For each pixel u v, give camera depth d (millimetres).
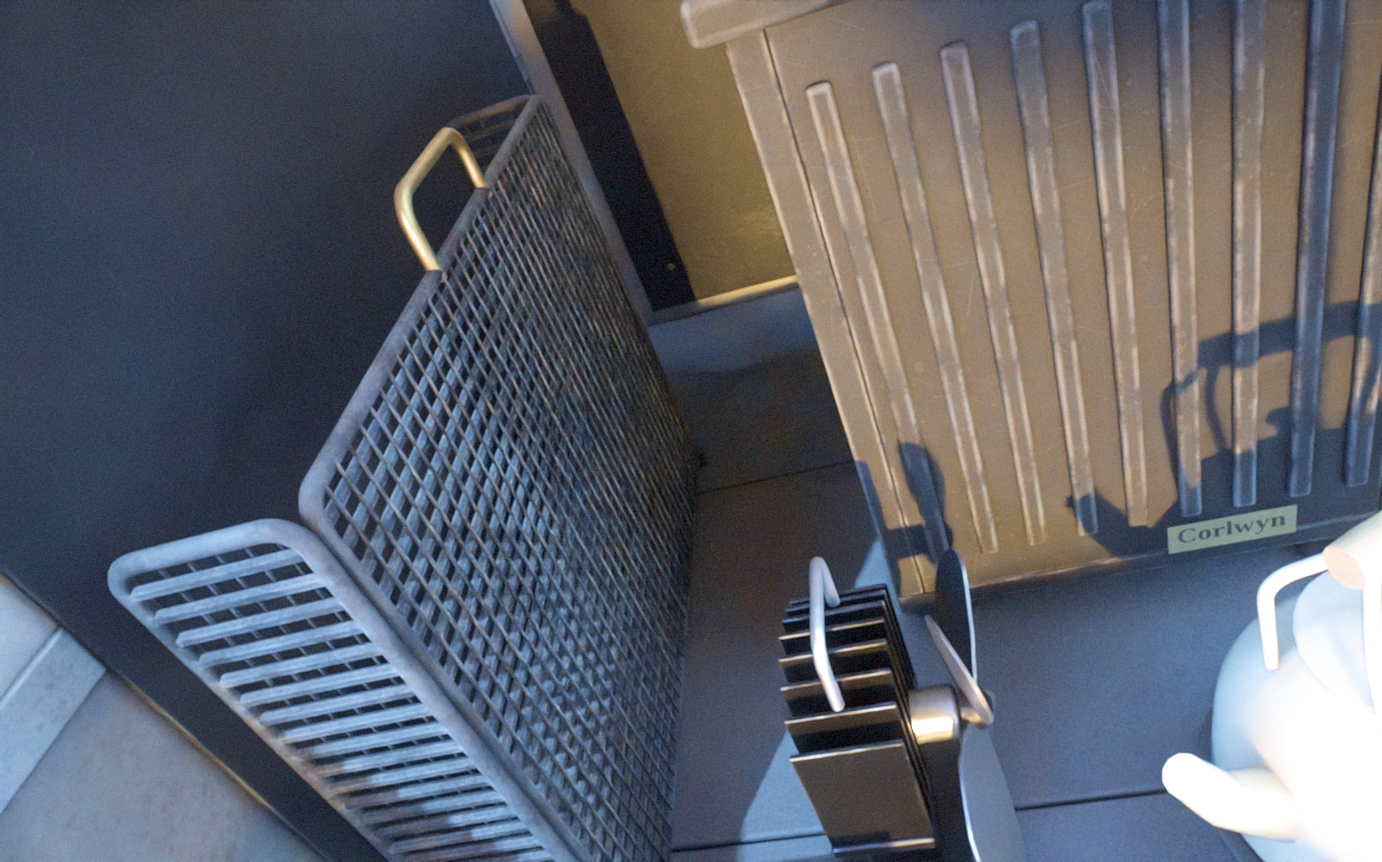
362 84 627
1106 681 569
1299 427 500
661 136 963
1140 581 617
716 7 377
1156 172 424
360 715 375
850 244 448
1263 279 454
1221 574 602
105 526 371
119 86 426
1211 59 393
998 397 505
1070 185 430
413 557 568
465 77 786
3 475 337
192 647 349
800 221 448
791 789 579
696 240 1033
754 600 714
